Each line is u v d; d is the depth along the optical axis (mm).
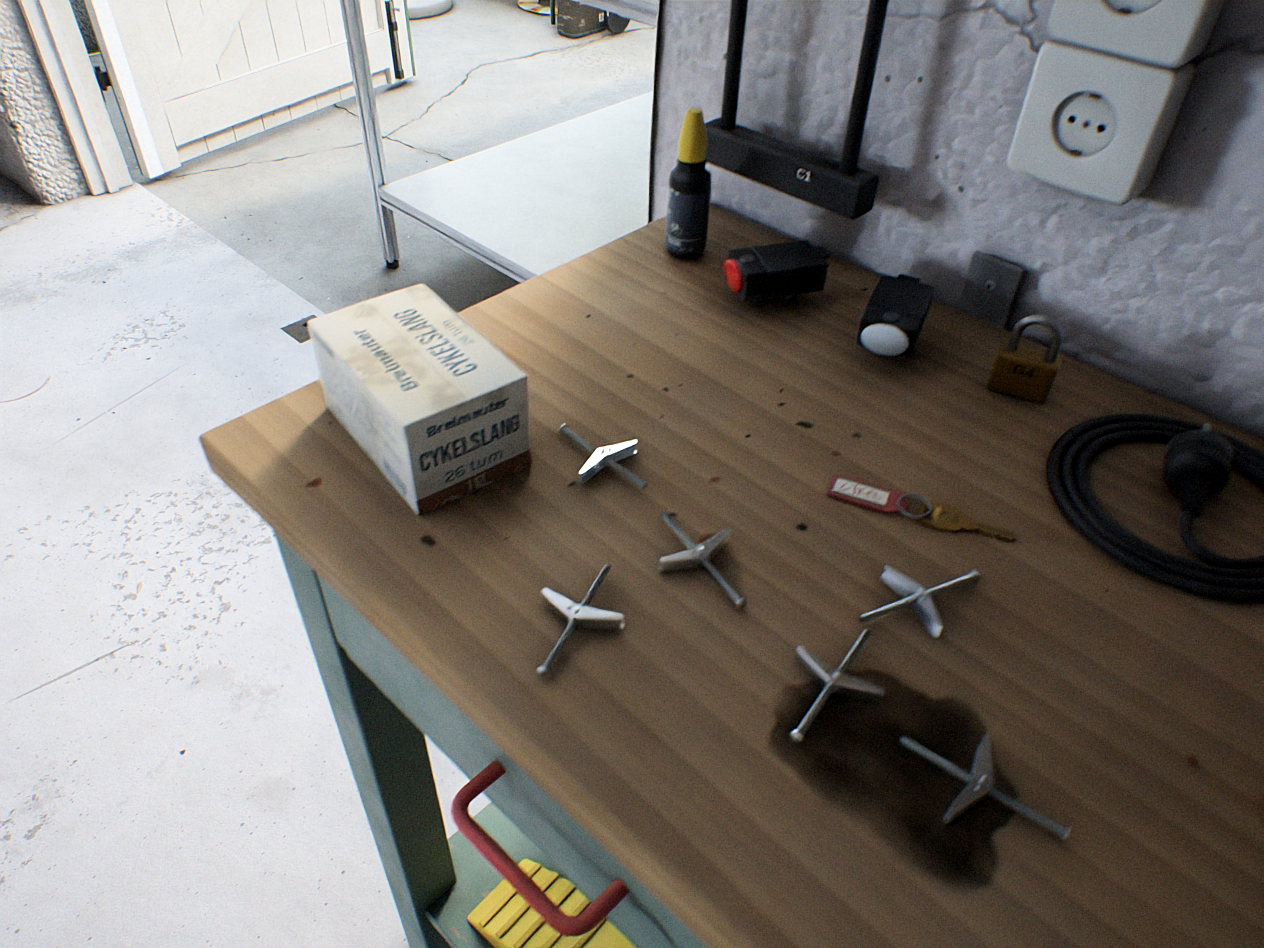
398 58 3332
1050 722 449
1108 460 597
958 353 685
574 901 945
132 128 2648
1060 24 560
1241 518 559
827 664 458
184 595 1584
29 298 2279
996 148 658
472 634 481
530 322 704
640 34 3953
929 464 590
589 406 628
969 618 496
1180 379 646
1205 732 446
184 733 1384
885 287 678
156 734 1382
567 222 2152
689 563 513
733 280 702
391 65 3335
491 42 3831
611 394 639
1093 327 672
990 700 457
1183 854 400
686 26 800
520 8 4201
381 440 549
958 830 406
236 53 2846
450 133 3107
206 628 1532
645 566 519
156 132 2706
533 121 3201
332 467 576
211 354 2118
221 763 1348
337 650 688
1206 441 557
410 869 926
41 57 2447
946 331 708
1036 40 608
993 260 690
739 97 792
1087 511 551
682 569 518
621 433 607
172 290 2322
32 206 2646
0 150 2708
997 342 698
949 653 478
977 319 721
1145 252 622
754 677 465
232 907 1196
